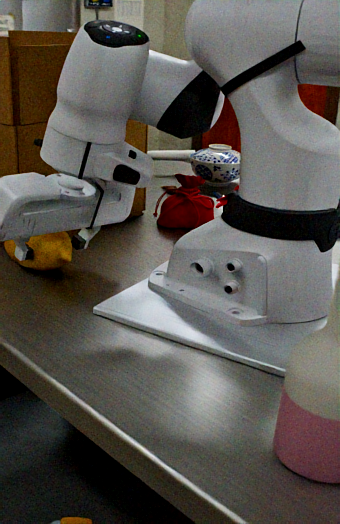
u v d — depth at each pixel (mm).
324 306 688
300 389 427
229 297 695
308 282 666
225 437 497
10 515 1152
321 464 436
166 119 711
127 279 792
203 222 978
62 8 3160
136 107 712
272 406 540
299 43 558
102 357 610
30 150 818
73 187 723
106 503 1197
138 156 715
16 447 1347
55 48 792
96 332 658
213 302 696
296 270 656
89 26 617
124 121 671
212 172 1196
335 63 560
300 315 672
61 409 566
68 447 1356
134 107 667
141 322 663
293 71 586
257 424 515
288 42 563
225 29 582
